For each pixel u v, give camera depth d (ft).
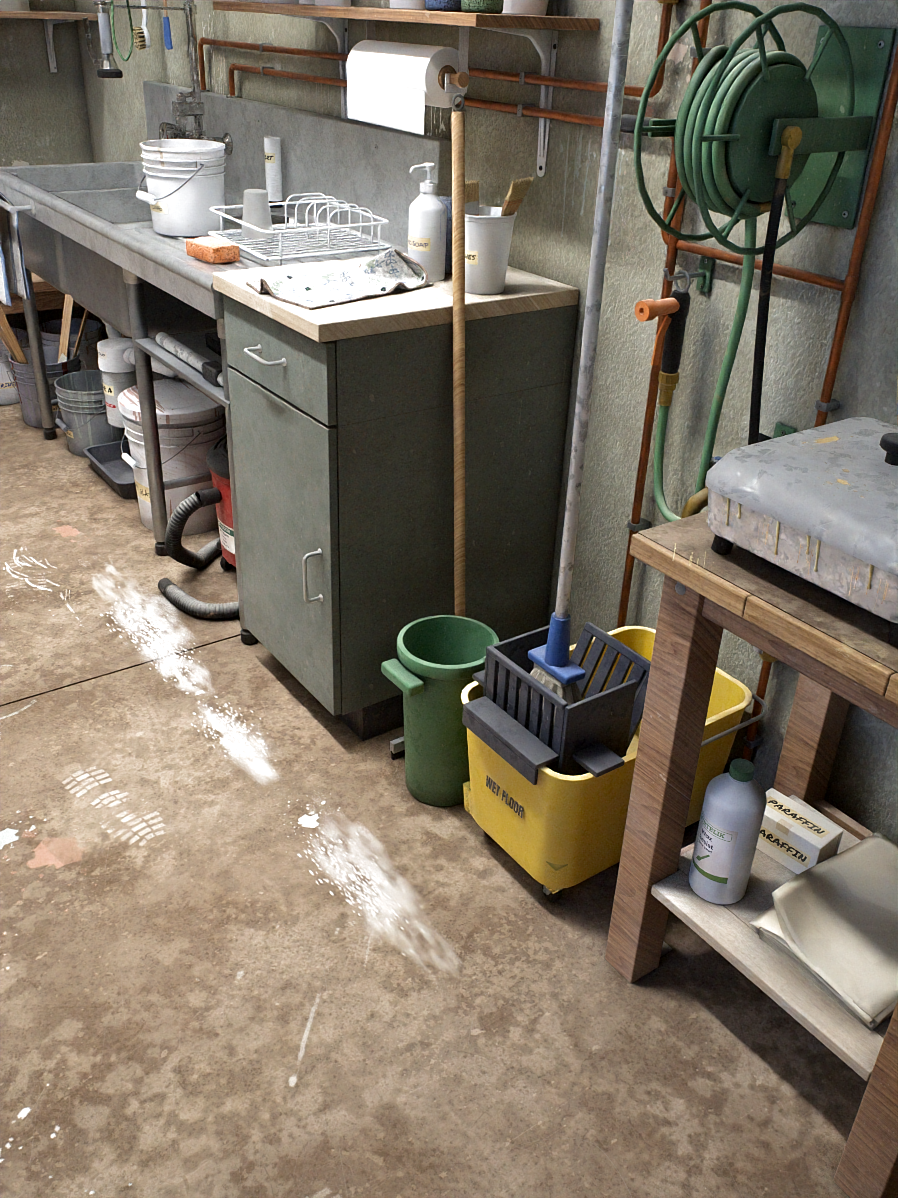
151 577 9.280
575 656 6.168
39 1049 5.109
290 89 9.031
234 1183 4.568
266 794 6.807
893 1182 4.459
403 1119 4.859
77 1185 4.534
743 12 5.251
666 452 6.464
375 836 6.502
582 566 7.423
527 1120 4.878
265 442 6.831
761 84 4.415
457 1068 5.103
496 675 5.797
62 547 9.716
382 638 7.006
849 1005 4.578
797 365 5.521
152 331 8.943
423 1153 4.719
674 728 4.770
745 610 4.055
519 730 5.640
